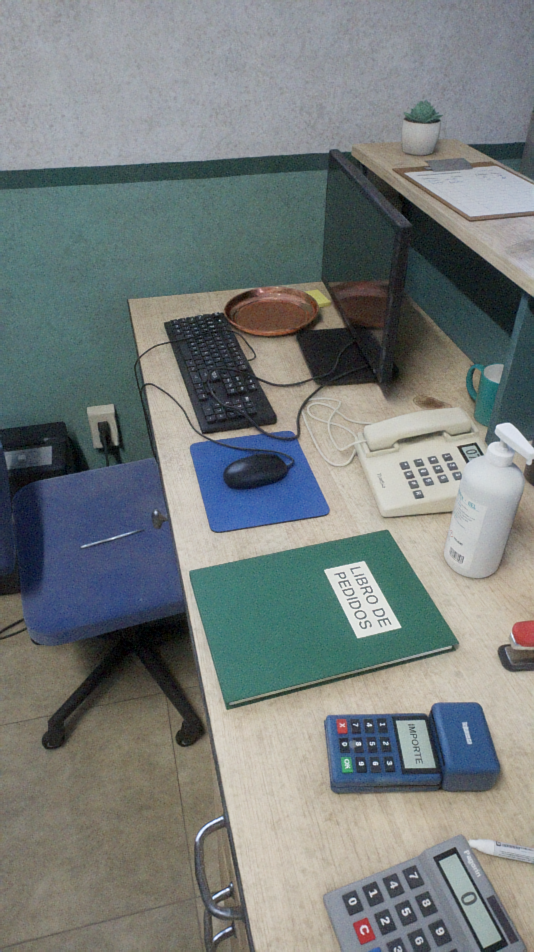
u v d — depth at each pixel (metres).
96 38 1.392
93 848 1.382
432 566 0.979
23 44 1.370
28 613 1.257
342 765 0.713
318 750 0.759
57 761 1.525
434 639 0.855
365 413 1.285
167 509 1.069
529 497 1.099
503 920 0.607
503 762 0.750
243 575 0.937
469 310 1.423
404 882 0.643
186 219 1.656
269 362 1.432
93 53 1.406
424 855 0.655
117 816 1.432
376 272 1.179
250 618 0.879
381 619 0.879
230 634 0.859
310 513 1.059
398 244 1.069
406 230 1.056
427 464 1.101
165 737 1.572
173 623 1.682
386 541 0.991
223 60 1.469
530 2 1.542
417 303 1.658
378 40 1.517
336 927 0.616
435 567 0.977
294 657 0.833
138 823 1.422
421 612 0.889
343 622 0.875
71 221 1.597
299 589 0.918
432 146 1.490
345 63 1.529
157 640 1.672
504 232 1.126
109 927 1.274
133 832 1.407
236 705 0.800
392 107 1.610
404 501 1.044
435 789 0.717
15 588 1.397
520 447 0.814
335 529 1.037
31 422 1.897
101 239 1.638
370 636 0.858
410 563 0.983
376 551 0.975
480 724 0.731
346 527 1.041
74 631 1.247
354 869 0.664
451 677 0.834
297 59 1.502
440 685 0.825
